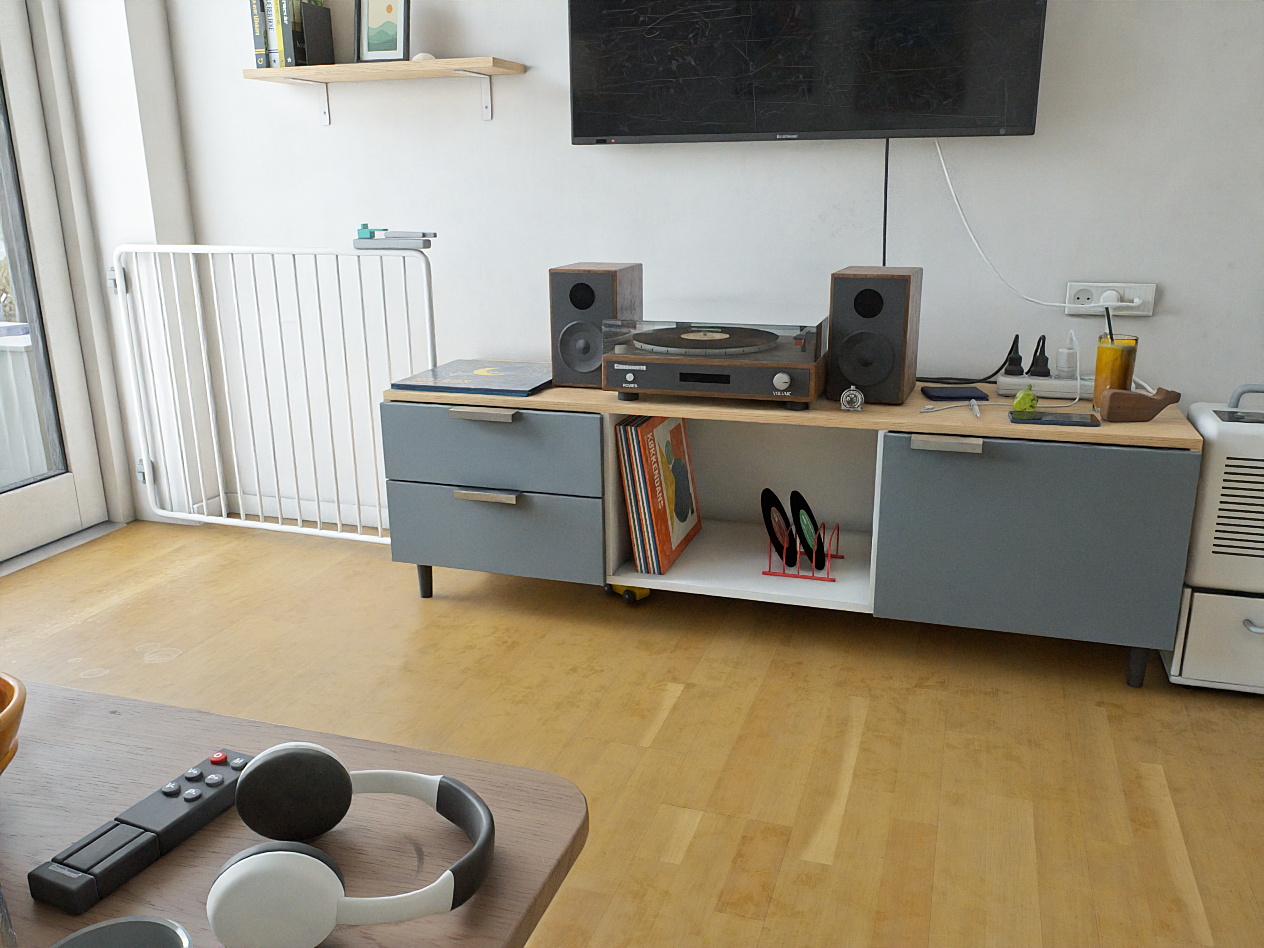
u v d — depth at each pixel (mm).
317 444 2835
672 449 2268
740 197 2302
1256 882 1380
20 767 877
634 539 2146
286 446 2870
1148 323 2115
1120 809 1542
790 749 1713
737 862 1432
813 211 2261
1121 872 1403
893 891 1371
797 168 2248
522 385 2167
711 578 2129
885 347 1973
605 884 1390
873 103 2098
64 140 2601
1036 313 2176
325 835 781
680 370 1996
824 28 2089
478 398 2134
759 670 1988
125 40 2522
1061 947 1268
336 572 2511
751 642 2108
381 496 2816
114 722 949
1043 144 2087
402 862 750
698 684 1936
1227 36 1942
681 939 1288
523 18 2345
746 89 2167
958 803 1561
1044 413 1887
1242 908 1332
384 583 2439
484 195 2489
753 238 2317
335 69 2339
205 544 2716
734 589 2071
